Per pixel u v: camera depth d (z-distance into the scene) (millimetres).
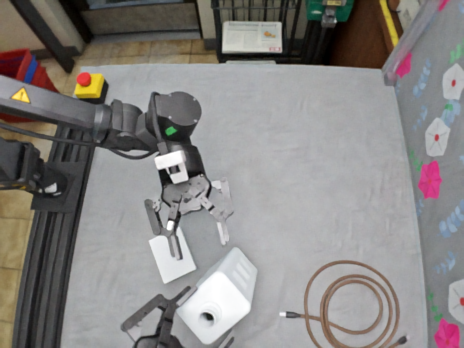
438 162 560
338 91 755
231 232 641
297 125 725
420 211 621
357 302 581
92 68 816
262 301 591
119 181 692
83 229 656
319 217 645
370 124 718
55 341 559
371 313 572
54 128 1770
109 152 720
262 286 600
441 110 548
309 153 698
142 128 407
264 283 602
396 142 699
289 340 563
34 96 332
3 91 305
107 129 393
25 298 574
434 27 554
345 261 603
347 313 575
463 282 463
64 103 359
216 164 697
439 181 555
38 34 1553
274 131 721
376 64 1084
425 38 592
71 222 626
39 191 579
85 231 654
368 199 654
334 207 651
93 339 574
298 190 667
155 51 1941
